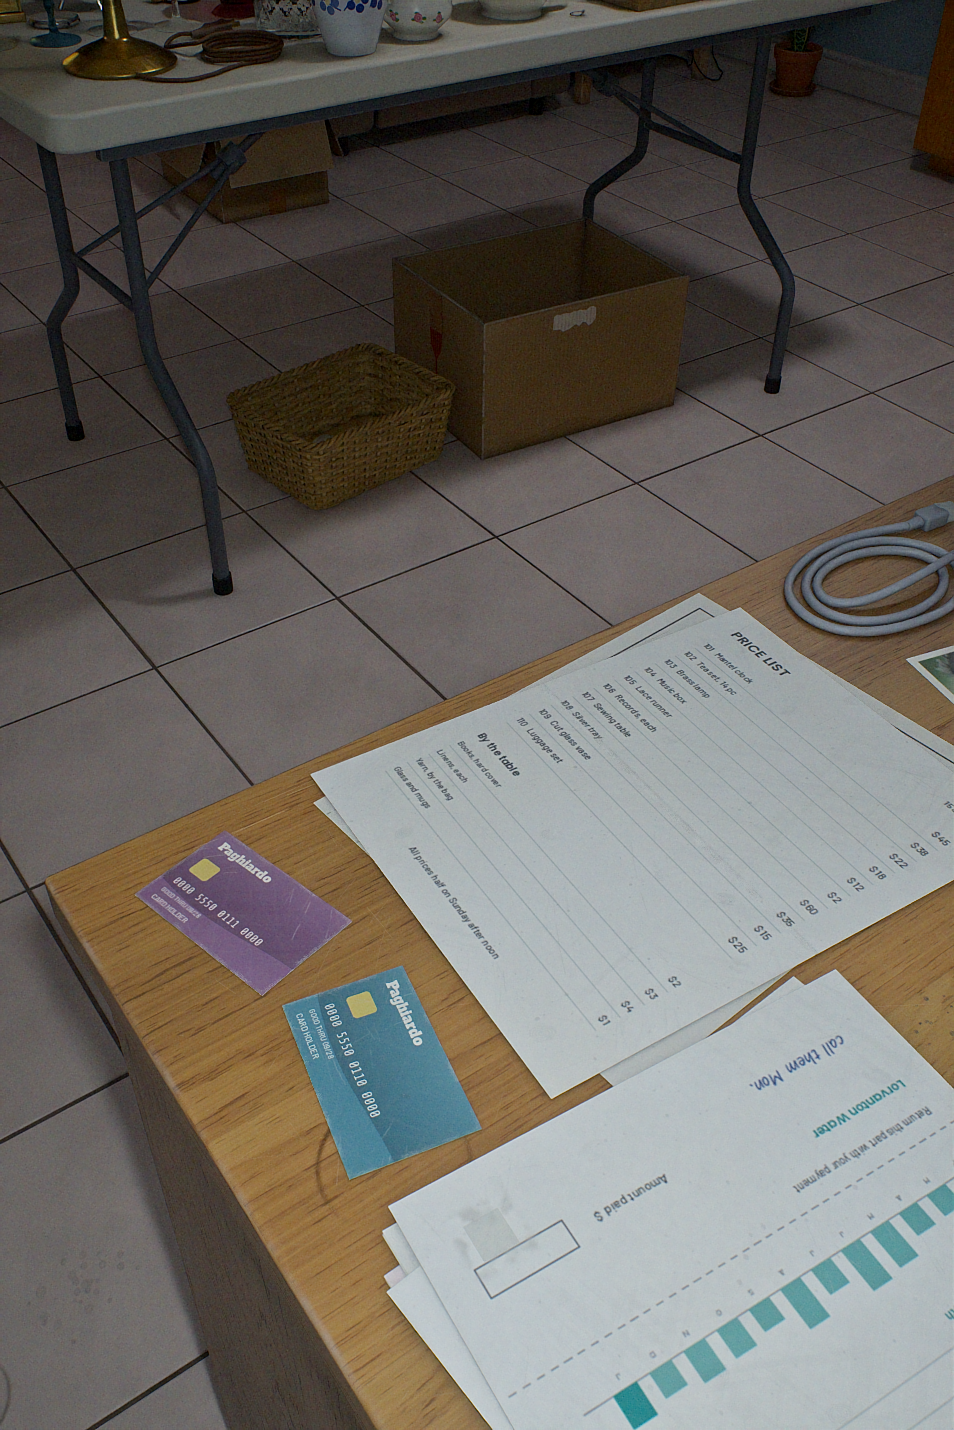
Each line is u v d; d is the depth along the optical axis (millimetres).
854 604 752
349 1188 478
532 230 2521
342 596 2035
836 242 3186
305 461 2146
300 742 1770
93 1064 1378
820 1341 433
